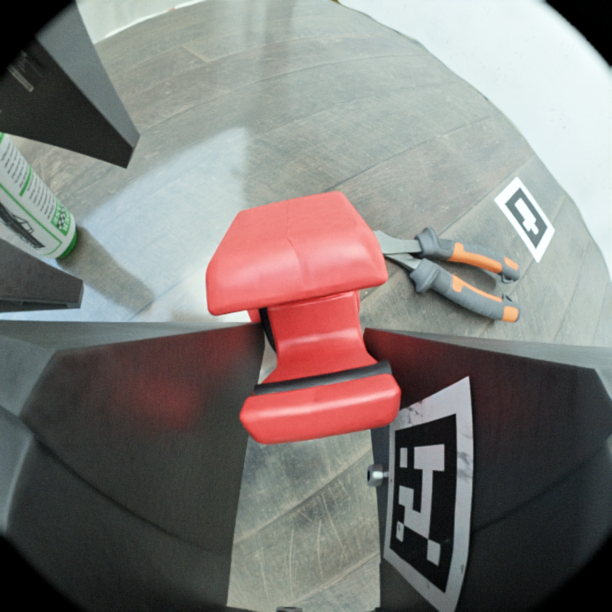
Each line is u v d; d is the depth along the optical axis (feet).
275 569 0.574
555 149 1.077
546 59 0.716
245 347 0.235
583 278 1.039
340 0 1.383
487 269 0.844
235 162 0.838
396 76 1.117
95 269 0.693
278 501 0.636
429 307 0.824
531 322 0.890
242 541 0.588
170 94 0.882
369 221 0.858
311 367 0.232
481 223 0.947
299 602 0.544
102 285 0.688
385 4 1.179
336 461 0.684
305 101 0.955
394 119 1.007
